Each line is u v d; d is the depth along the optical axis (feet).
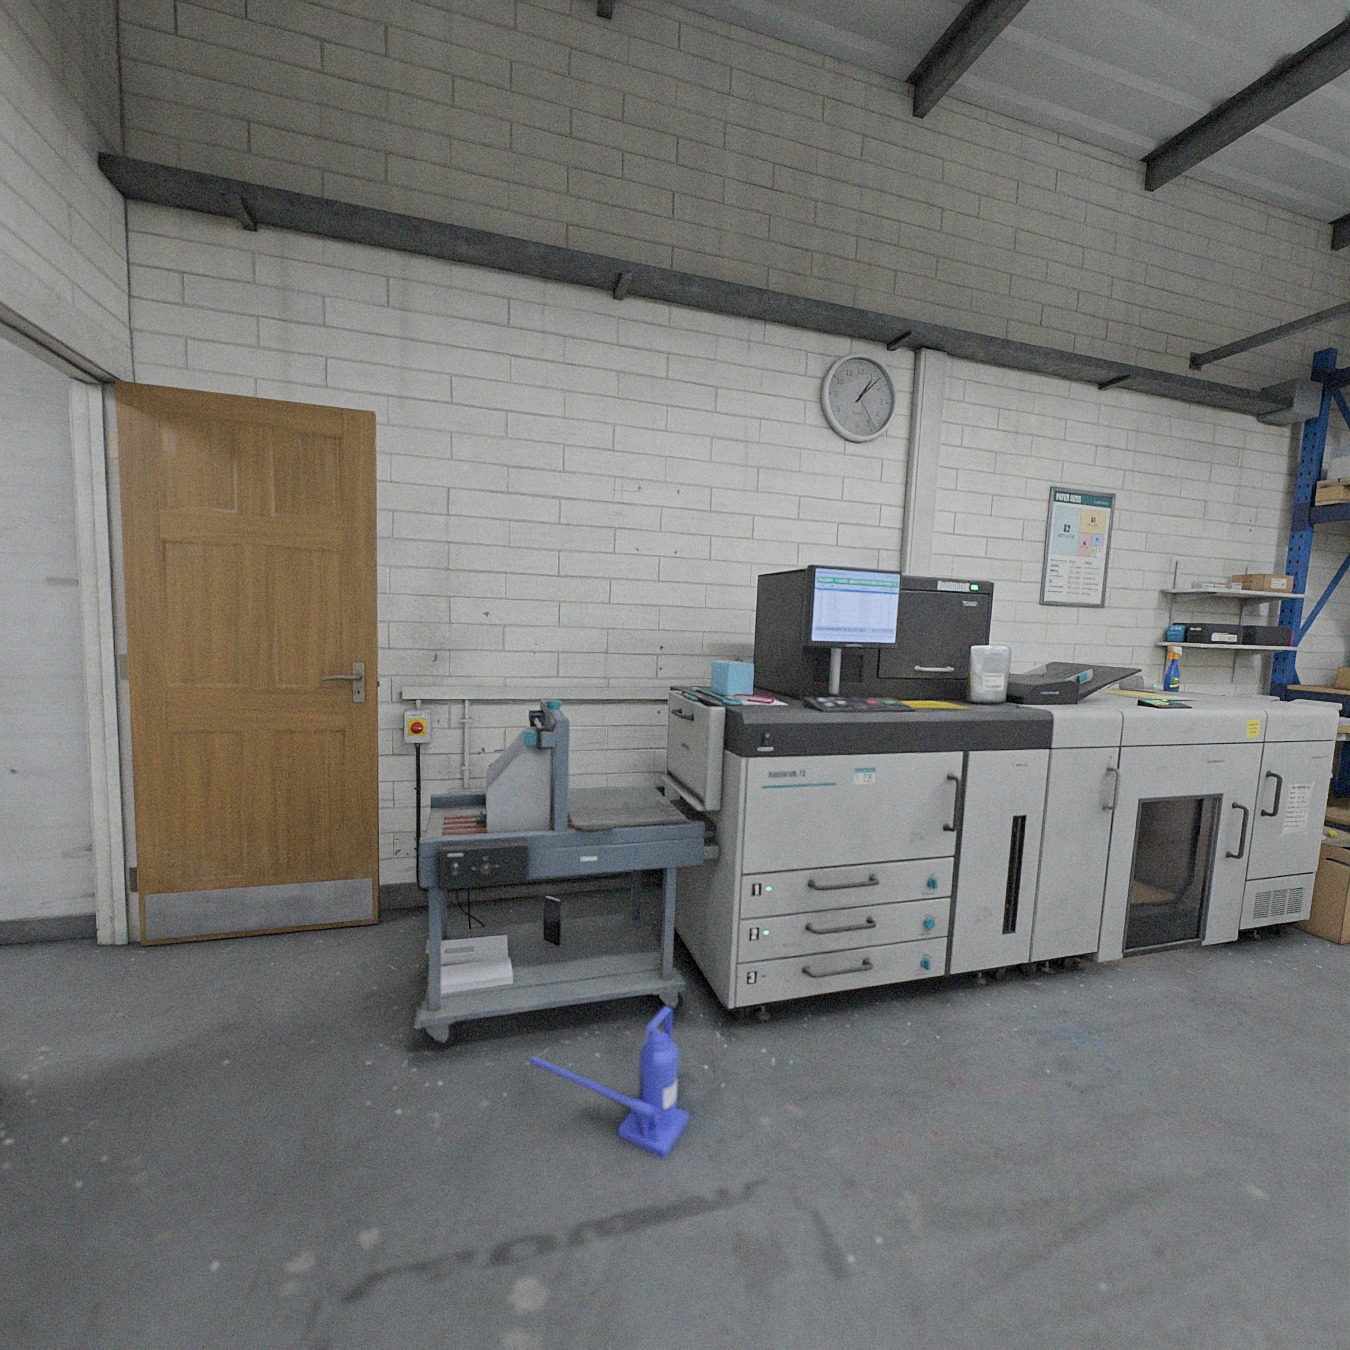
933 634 7.730
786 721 6.155
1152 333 11.535
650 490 9.167
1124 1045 6.430
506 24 8.012
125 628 7.301
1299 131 10.435
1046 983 7.514
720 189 9.008
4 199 5.300
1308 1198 4.739
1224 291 11.929
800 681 7.298
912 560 10.361
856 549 10.242
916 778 6.659
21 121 5.490
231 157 7.342
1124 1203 4.638
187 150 7.218
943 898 6.944
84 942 7.605
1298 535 12.609
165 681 7.317
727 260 9.141
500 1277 3.955
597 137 8.462
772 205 9.249
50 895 7.580
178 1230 4.173
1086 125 10.375
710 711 6.391
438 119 7.905
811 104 9.260
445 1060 5.844
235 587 7.434
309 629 7.694
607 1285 3.932
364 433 7.638
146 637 7.218
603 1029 6.369
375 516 7.778
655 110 8.640
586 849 6.123
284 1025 6.245
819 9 8.576
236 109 7.308
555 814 6.011
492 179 8.152
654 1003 6.831
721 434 9.388
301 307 7.696
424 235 7.540
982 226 10.290
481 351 8.334
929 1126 5.286
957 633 7.831
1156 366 11.644
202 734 7.493
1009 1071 5.985
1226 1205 4.654
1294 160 10.937
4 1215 4.229
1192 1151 5.132
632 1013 6.644
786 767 6.198
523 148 8.218
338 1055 5.856
